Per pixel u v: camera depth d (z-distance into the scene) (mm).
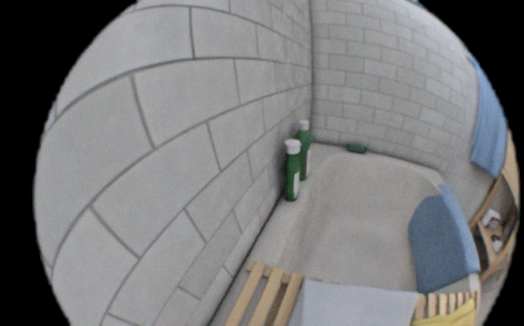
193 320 203
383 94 537
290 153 400
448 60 232
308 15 374
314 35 467
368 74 508
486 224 453
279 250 381
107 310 71
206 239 219
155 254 137
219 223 243
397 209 704
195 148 167
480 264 461
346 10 321
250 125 264
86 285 55
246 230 341
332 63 536
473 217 605
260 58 226
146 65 77
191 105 142
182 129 142
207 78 147
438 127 490
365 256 669
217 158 208
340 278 609
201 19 93
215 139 194
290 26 282
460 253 290
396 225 703
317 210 688
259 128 296
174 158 143
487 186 432
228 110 202
